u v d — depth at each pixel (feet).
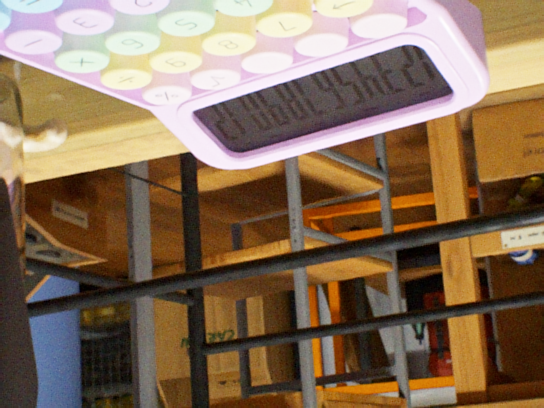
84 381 17.725
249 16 1.060
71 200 11.329
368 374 9.702
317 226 12.778
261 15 1.023
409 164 12.262
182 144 1.495
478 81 1.116
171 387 16.101
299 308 8.432
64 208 11.179
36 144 1.357
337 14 1.021
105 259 11.775
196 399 6.074
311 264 4.132
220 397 16.764
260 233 14.769
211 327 15.623
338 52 1.116
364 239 4.032
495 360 14.257
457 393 8.020
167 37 1.083
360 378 9.737
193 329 6.170
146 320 6.870
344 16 1.025
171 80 1.166
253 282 9.827
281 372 15.680
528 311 9.135
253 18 1.065
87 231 11.524
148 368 6.797
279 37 1.103
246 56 1.106
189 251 6.281
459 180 8.351
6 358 0.220
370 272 9.755
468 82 1.119
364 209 12.217
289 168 8.707
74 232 11.285
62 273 5.281
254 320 15.409
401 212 14.217
